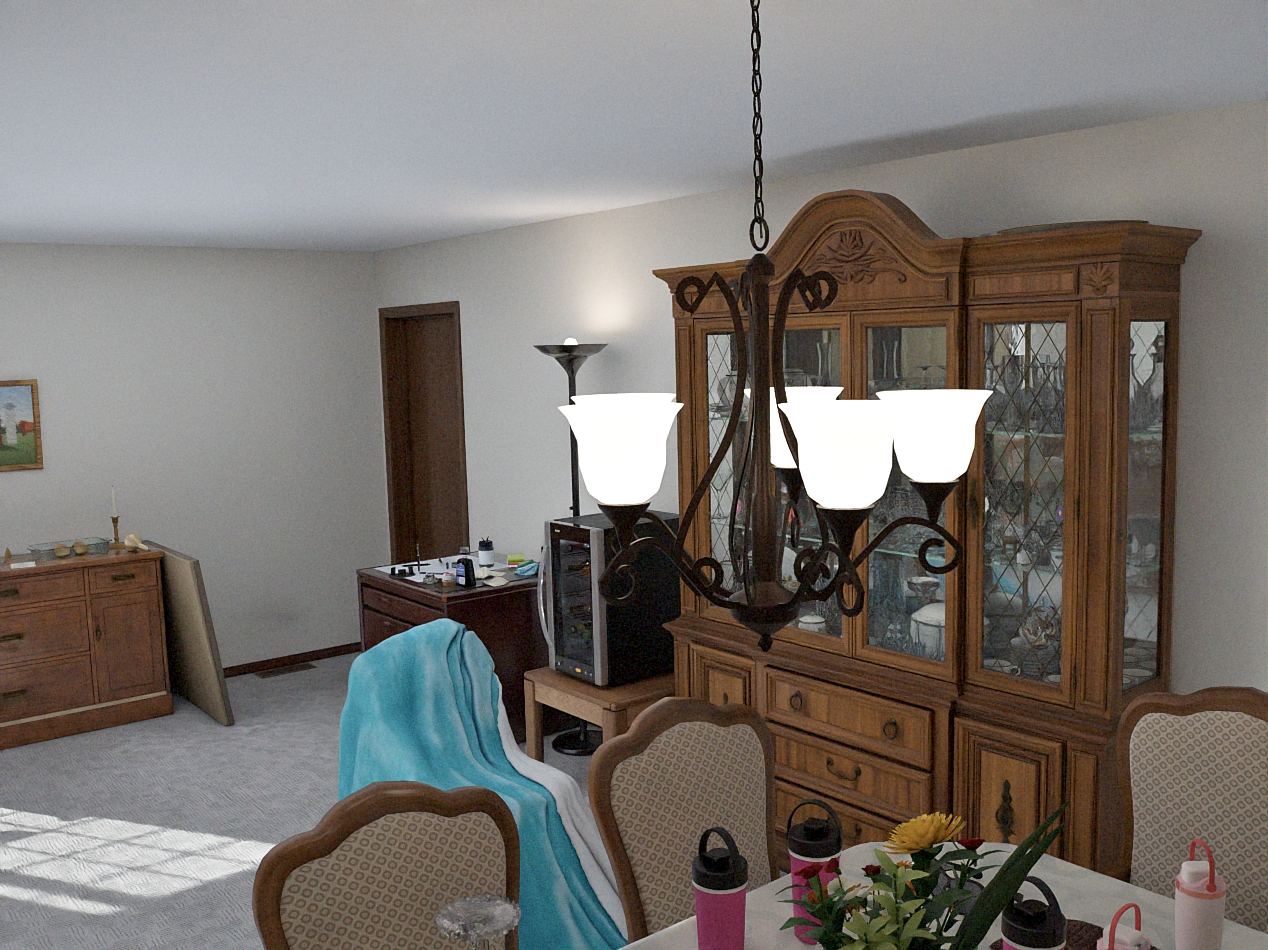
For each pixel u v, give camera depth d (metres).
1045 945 1.657
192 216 4.927
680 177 4.213
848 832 3.759
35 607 5.463
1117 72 2.648
